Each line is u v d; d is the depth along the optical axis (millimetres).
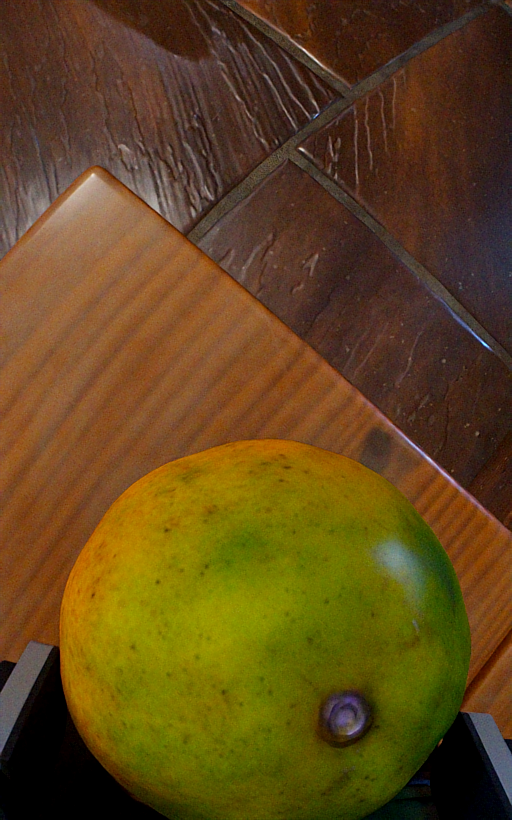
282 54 781
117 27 664
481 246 969
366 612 98
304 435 152
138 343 132
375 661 98
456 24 883
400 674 100
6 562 126
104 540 98
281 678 90
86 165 706
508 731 190
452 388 986
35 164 672
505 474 958
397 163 890
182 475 102
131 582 90
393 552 105
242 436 146
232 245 819
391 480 162
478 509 174
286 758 91
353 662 96
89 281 125
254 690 89
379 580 101
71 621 94
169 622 88
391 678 99
